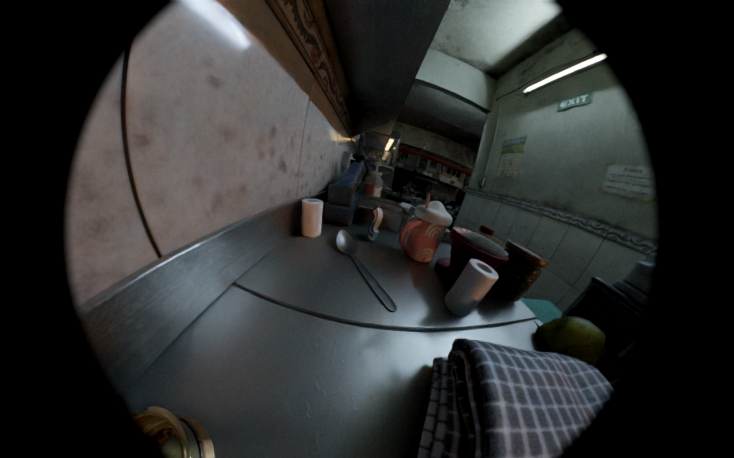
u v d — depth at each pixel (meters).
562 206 0.486
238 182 0.119
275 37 0.066
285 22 0.059
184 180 0.060
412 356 0.096
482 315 0.144
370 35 0.140
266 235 0.178
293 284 0.151
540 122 0.561
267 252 0.186
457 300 0.144
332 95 0.265
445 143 3.734
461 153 3.789
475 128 2.406
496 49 0.535
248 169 0.129
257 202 0.161
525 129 0.736
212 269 0.091
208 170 0.079
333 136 0.386
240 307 0.100
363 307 0.144
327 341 0.100
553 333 0.071
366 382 0.073
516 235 0.903
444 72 1.048
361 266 0.214
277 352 0.078
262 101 0.106
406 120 3.372
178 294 0.055
